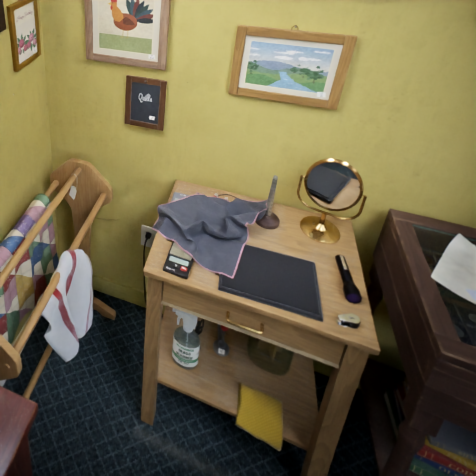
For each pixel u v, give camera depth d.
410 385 1.066
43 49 1.603
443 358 0.953
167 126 1.541
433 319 1.010
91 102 1.624
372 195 1.364
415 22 1.122
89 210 1.709
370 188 1.356
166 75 1.455
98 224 1.899
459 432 1.266
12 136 1.489
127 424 1.595
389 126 1.255
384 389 1.476
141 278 1.943
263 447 1.543
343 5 1.164
